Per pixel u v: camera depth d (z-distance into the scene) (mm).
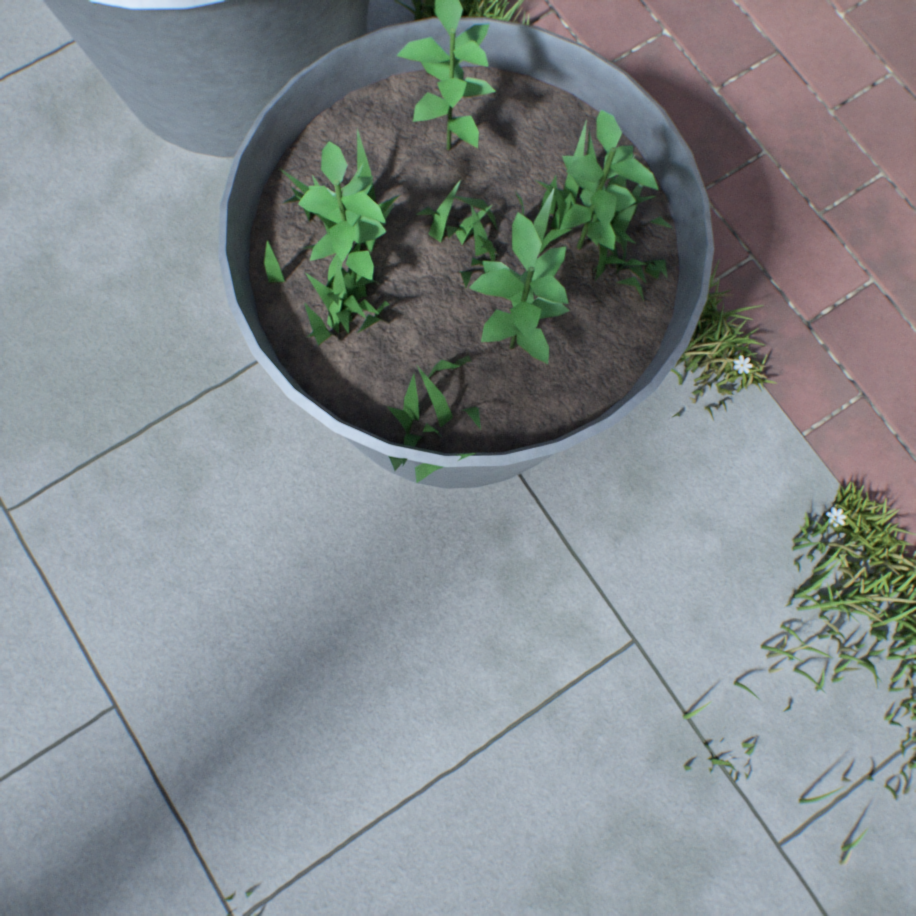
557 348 751
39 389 1008
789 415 1020
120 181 1072
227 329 1029
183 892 887
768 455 1005
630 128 793
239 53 871
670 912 890
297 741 923
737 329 1002
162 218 1061
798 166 1095
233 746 920
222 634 947
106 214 1061
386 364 745
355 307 711
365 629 951
